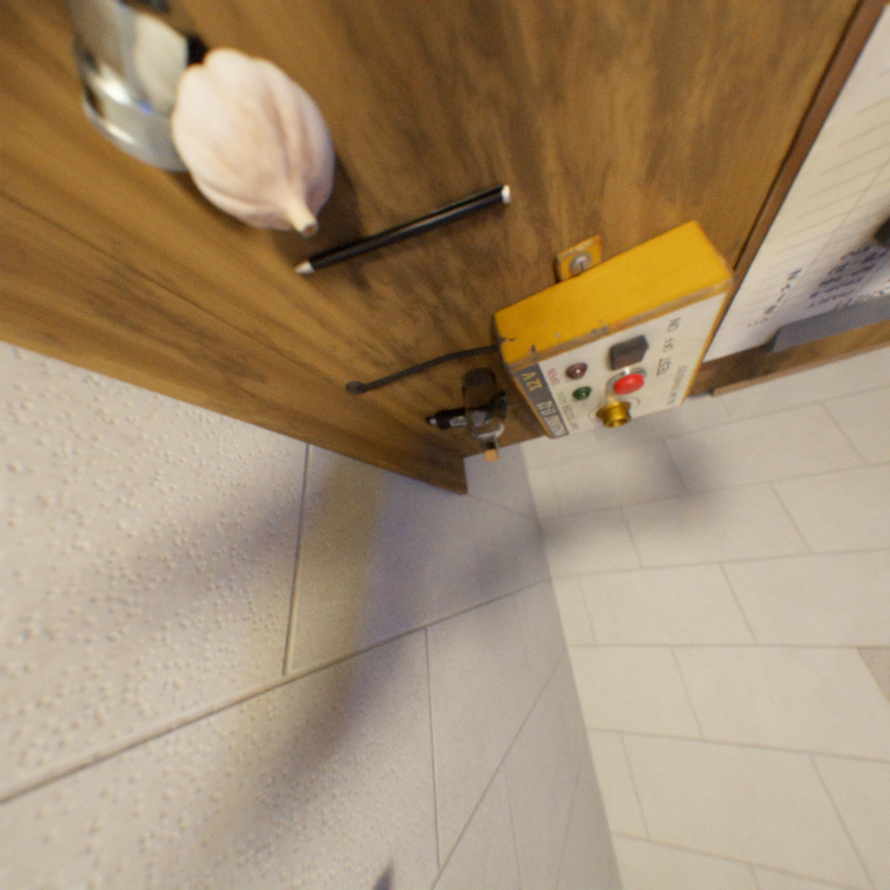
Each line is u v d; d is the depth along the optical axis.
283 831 0.214
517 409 0.440
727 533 0.950
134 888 0.158
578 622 1.044
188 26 0.114
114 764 0.161
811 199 0.208
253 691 0.219
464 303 0.255
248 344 0.257
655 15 0.133
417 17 0.126
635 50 0.141
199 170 0.124
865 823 0.708
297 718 0.239
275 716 0.226
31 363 0.174
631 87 0.151
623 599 1.010
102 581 0.173
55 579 0.160
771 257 0.245
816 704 0.781
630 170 0.182
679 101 0.158
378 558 0.361
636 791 0.867
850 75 0.156
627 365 0.244
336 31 0.127
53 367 0.180
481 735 0.448
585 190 0.189
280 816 0.214
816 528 0.874
